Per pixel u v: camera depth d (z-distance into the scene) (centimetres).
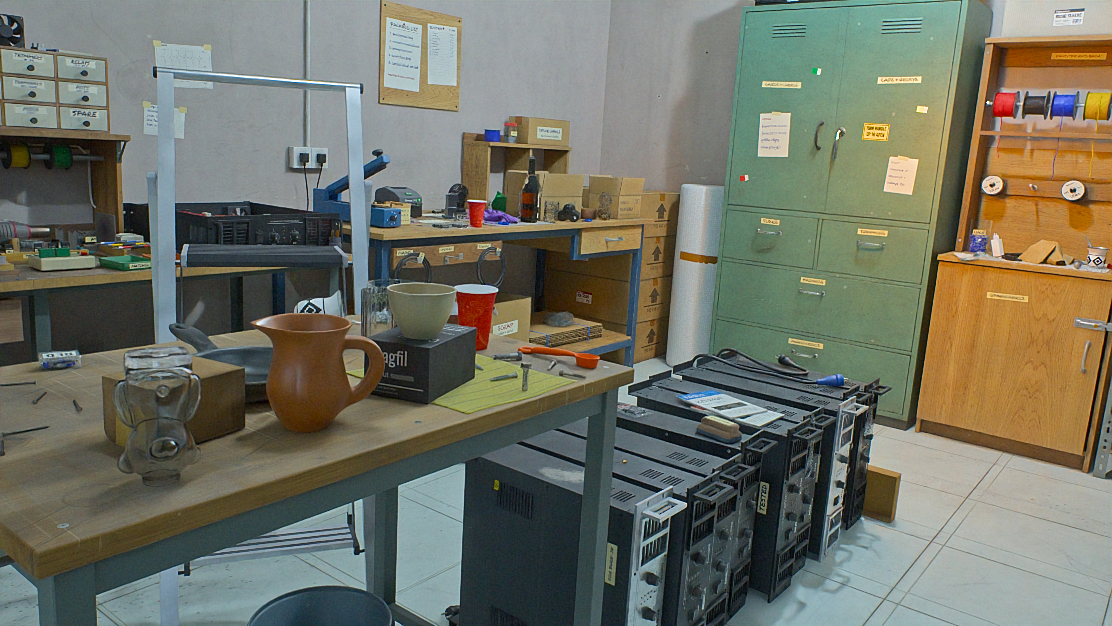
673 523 182.7
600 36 517.6
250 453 96.1
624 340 456.6
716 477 188.7
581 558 149.9
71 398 111.3
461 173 442.4
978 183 396.9
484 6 435.7
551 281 504.2
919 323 381.3
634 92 517.2
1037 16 364.5
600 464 144.8
